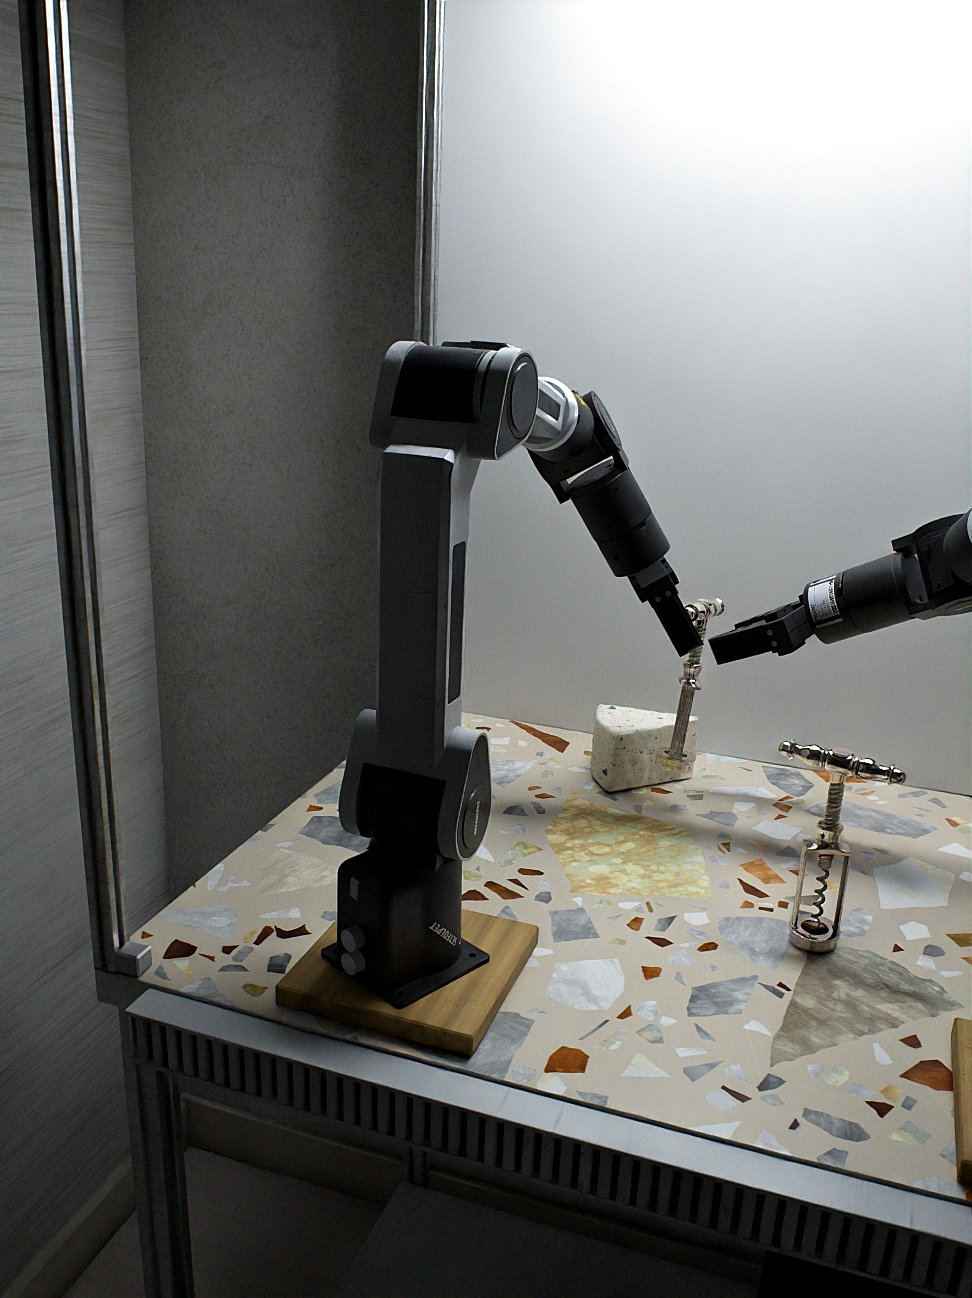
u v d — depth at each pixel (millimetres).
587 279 1154
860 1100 724
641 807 1122
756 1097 723
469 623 1312
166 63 1369
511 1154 708
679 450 1173
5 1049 1435
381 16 1268
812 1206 644
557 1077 735
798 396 1118
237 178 1382
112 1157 1702
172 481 1540
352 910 785
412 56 1270
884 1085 738
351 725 1558
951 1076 749
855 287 1071
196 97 1369
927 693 1159
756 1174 663
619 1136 690
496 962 828
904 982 851
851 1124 702
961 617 1126
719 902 954
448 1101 714
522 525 1255
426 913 786
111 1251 1679
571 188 1133
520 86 1120
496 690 1325
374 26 1274
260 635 1565
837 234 1063
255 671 1585
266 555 1524
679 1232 1626
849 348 1089
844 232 1061
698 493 1179
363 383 1406
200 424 1499
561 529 1241
